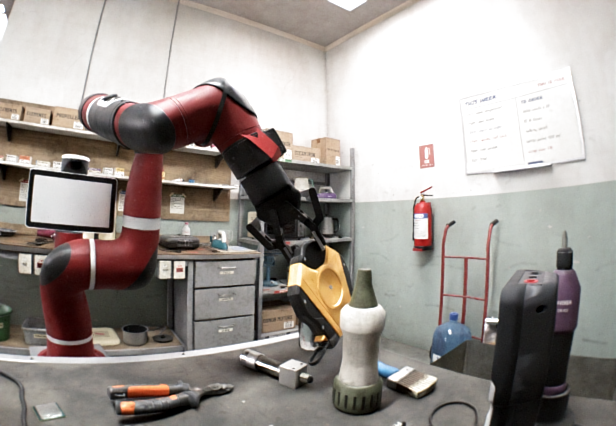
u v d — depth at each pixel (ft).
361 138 10.912
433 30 8.833
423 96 8.962
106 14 8.650
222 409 1.207
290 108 11.720
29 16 7.374
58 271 2.203
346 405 1.178
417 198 8.685
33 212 2.405
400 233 8.974
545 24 5.942
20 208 6.675
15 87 7.008
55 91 7.605
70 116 7.170
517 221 6.165
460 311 6.875
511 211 6.335
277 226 1.754
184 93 1.694
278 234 1.752
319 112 12.442
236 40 10.975
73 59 7.977
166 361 1.653
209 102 1.700
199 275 6.983
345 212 11.040
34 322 5.758
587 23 5.027
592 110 4.952
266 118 11.095
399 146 9.503
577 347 4.213
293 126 11.654
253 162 1.719
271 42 11.780
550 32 5.838
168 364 1.617
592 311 4.199
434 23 8.815
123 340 6.434
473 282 6.782
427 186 8.466
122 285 2.484
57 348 2.194
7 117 6.288
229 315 7.161
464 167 7.585
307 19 11.156
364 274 1.374
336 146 11.208
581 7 5.126
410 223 8.742
